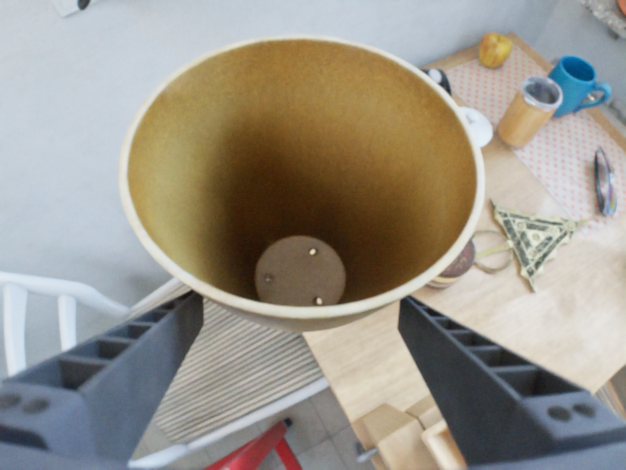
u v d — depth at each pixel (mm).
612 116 737
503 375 75
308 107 209
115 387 69
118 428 69
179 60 479
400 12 609
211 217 213
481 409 74
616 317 512
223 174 213
